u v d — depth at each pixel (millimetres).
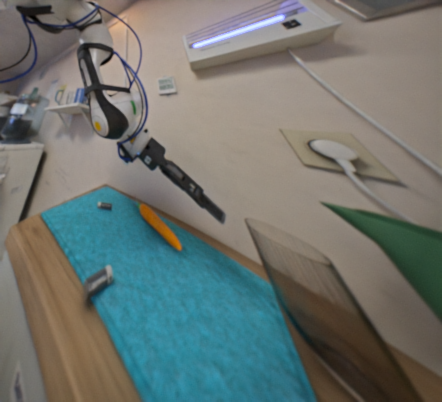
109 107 242
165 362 158
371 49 333
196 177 404
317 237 281
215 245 316
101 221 330
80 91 743
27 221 321
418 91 289
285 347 190
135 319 180
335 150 284
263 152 349
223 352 172
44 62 2322
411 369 216
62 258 242
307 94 349
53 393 151
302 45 383
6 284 250
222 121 419
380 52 325
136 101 303
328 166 293
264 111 376
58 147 948
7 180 764
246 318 204
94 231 298
